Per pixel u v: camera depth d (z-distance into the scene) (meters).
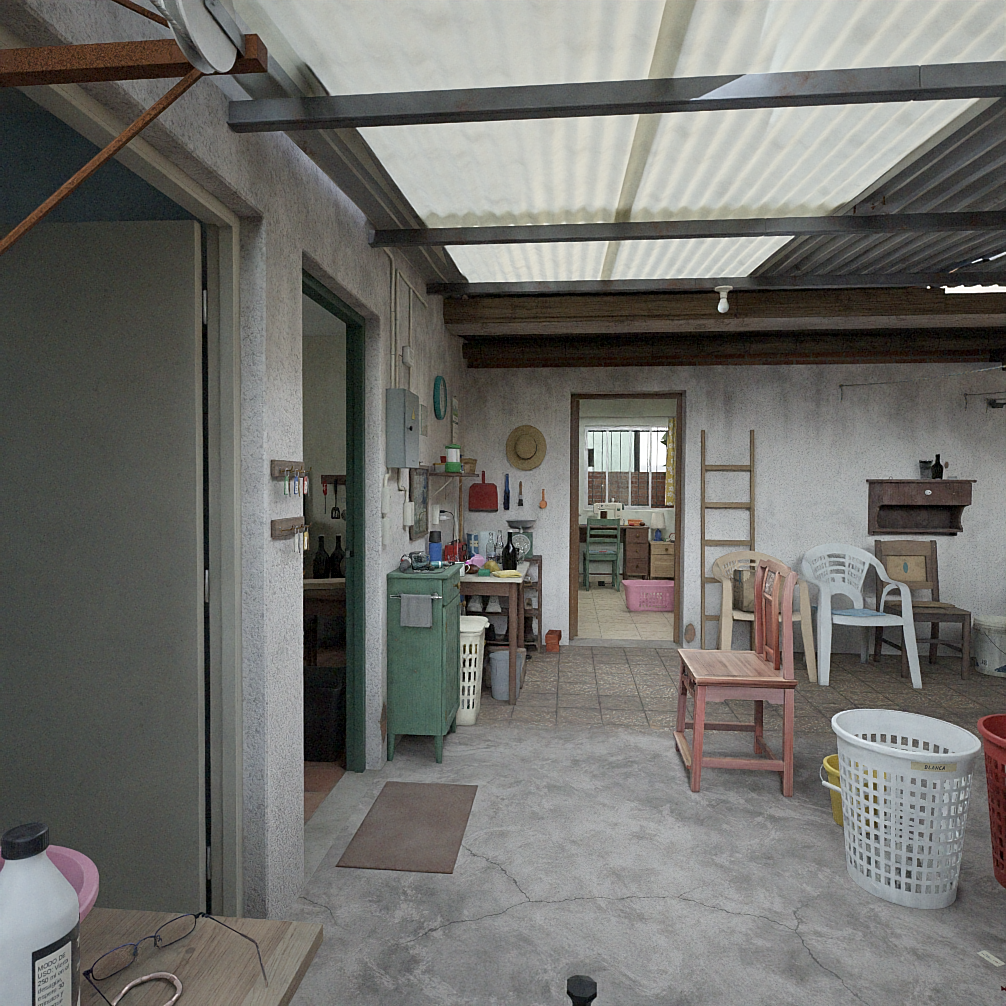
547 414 5.438
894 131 1.915
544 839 2.492
